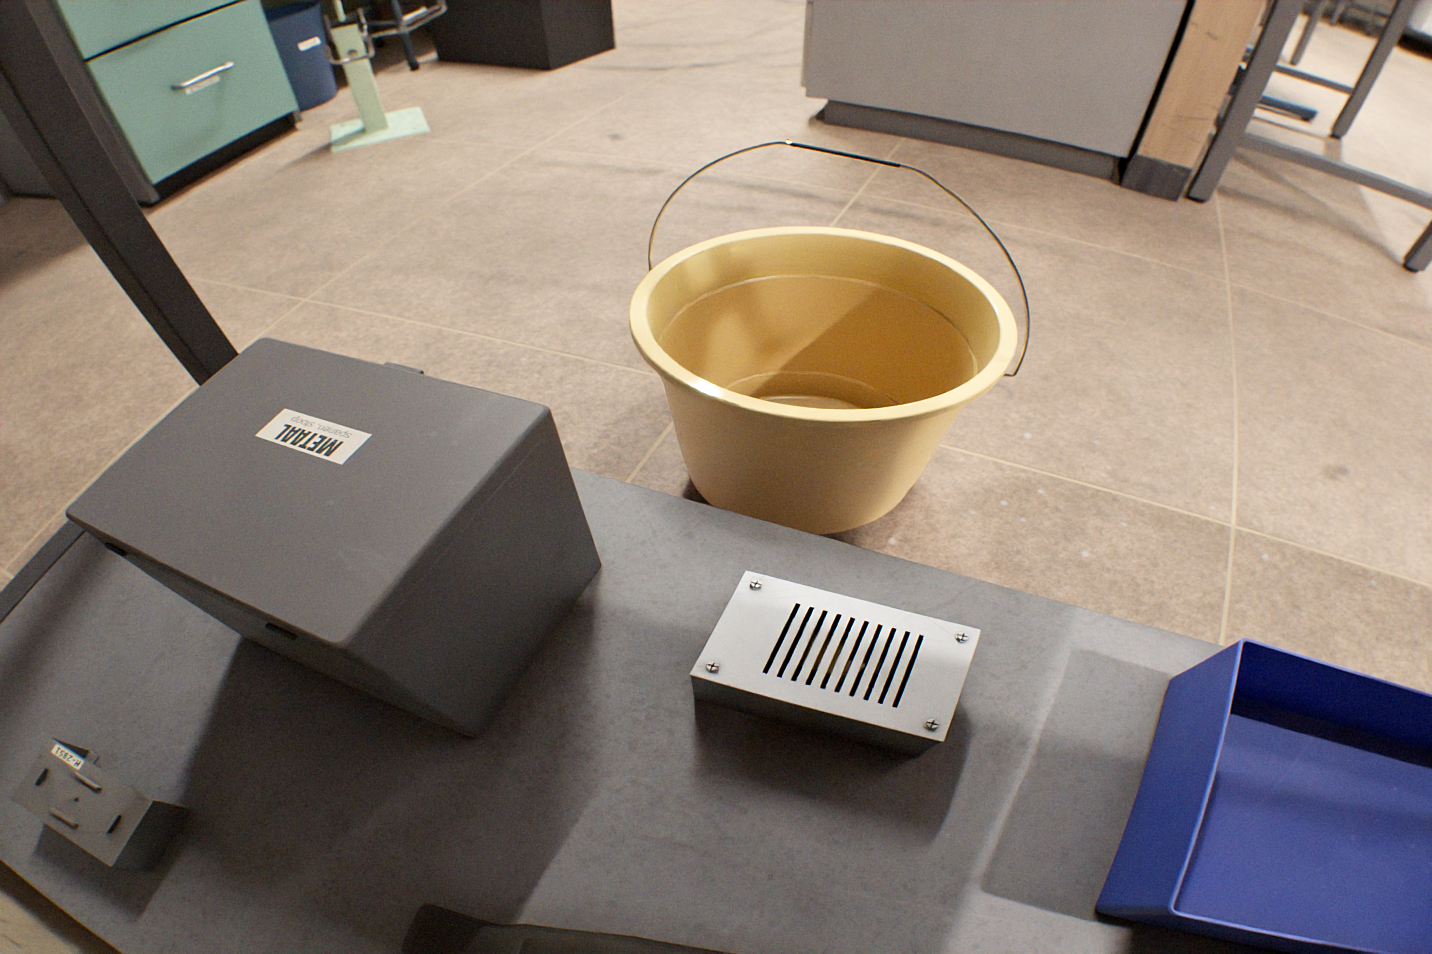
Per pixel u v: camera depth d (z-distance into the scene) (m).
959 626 0.440
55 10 0.817
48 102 0.361
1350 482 0.797
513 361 0.915
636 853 0.407
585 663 0.488
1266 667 0.415
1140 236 1.139
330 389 0.382
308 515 0.328
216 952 0.347
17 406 0.888
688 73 1.604
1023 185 1.238
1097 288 1.031
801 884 0.395
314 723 0.454
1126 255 1.096
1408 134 1.755
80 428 0.855
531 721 0.461
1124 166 1.279
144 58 1.018
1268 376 0.917
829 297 0.726
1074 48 1.054
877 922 0.378
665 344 0.658
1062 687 0.474
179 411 0.374
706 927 0.378
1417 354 0.971
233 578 0.306
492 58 1.674
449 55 1.720
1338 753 0.426
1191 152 1.133
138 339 0.973
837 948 0.369
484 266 1.053
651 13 2.034
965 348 0.648
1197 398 0.884
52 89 0.358
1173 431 0.846
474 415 0.368
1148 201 1.228
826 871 0.400
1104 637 0.497
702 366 0.752
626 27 1.915
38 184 1.311
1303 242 1.174
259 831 0.403
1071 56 1.070
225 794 0.417
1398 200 1.367
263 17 1.181
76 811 0.363
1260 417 0.865
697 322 0.701
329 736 0.449
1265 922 0.355
